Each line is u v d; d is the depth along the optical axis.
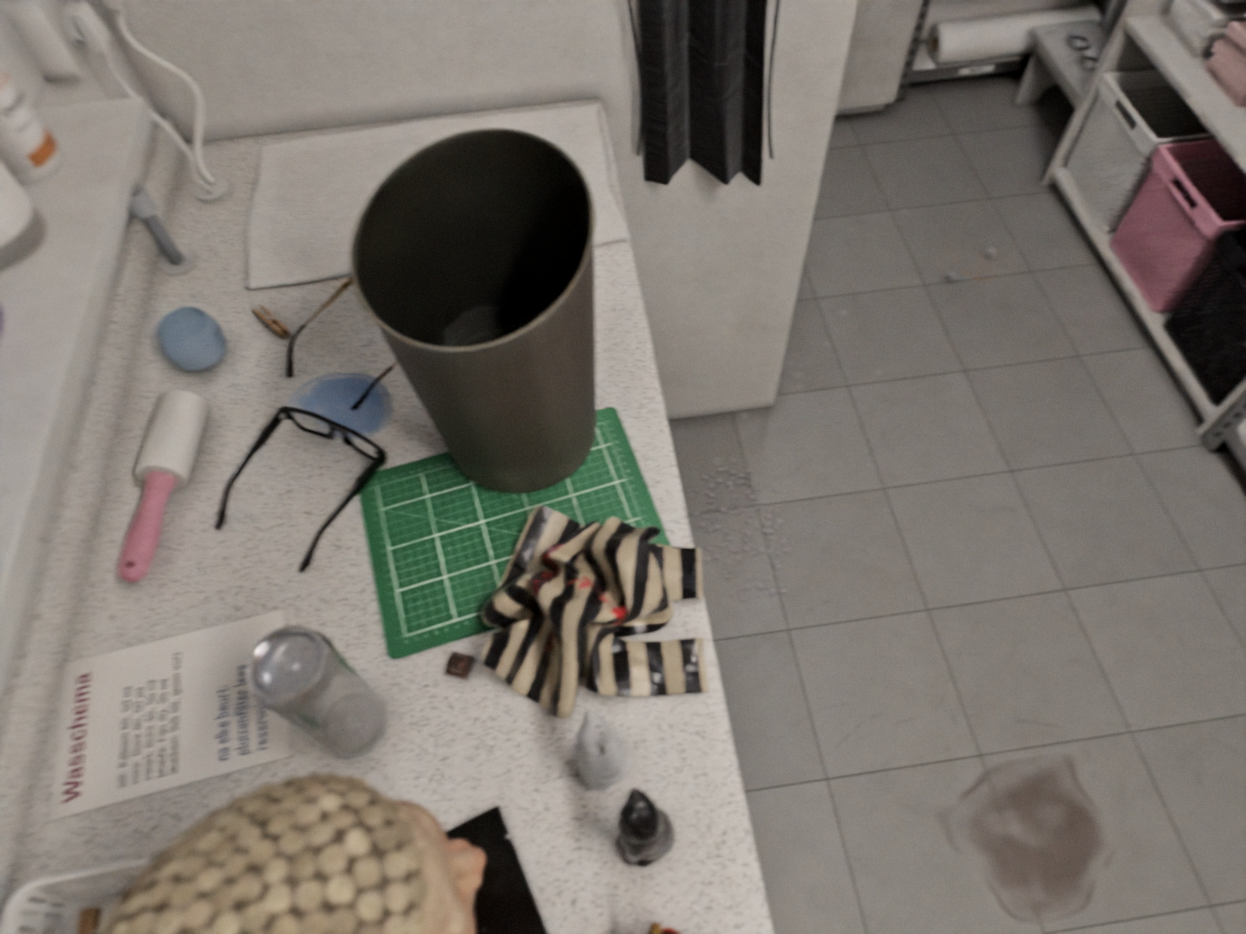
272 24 1.128
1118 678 1.666
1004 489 1.907
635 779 0.744
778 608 1.766
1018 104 2.659
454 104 1.263
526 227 0.840
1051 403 2.032
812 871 1.495
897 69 2.484
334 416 0.969
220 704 0.789
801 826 1.535
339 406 0.976
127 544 0.844
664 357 1.836
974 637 1.720
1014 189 2.450
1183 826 1.518
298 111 1.238
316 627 0.829
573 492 0.902
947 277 2.250
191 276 1.099
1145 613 1.738
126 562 0.834
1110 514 1.865
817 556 1.829
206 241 1.135
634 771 0.747
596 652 0.777
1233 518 1.851
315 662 0.636
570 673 0.740
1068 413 2.015
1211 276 1.888
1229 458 1.935
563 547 0.832
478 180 0.804
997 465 1.942
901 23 2.363
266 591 0.852
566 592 0.771
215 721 0.781
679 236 1.547
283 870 0.422
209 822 0.456
